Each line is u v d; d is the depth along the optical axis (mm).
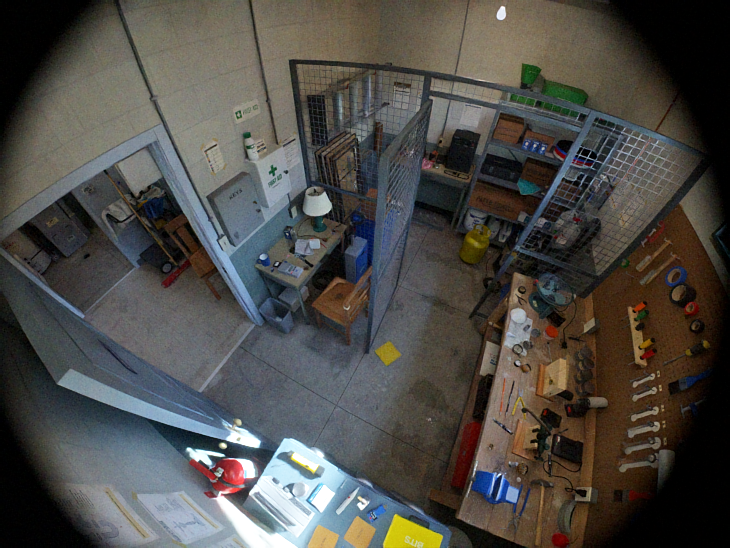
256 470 1179
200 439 1635
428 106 1418
